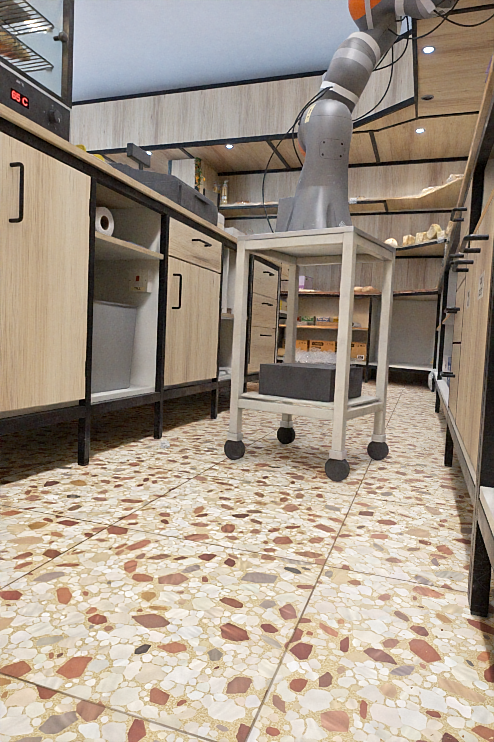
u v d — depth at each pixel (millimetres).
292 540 1041
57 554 928
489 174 1292
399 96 4261
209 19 4649
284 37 4875
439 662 662
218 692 588
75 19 4739
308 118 1603
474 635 728
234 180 6158
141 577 855
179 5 4469
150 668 625
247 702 574
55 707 553
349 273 1445
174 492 1321
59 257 1375
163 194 2035
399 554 995
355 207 5539
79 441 1535
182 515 1156
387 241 5152
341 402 1469
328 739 526
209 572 884
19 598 772
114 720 539
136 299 1977
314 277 5895
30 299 1284
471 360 1022
